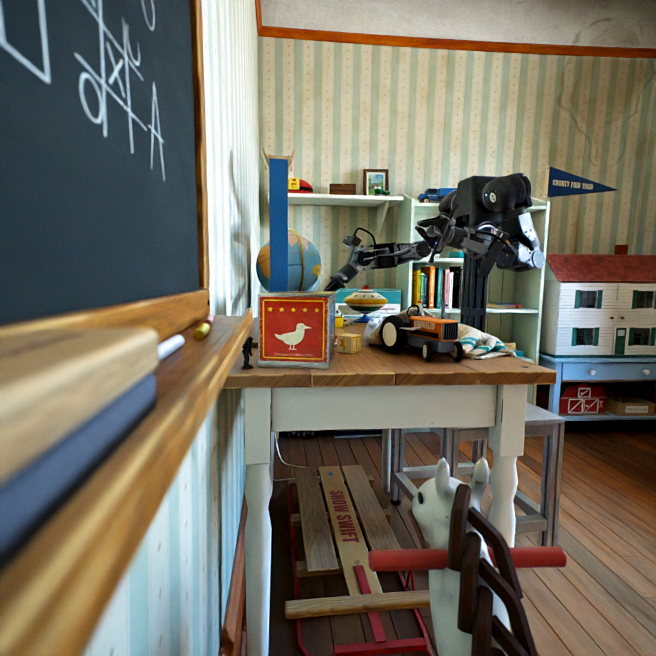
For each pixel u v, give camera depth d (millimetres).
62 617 72
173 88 414
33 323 165
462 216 1527
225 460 918
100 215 241
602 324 2560
